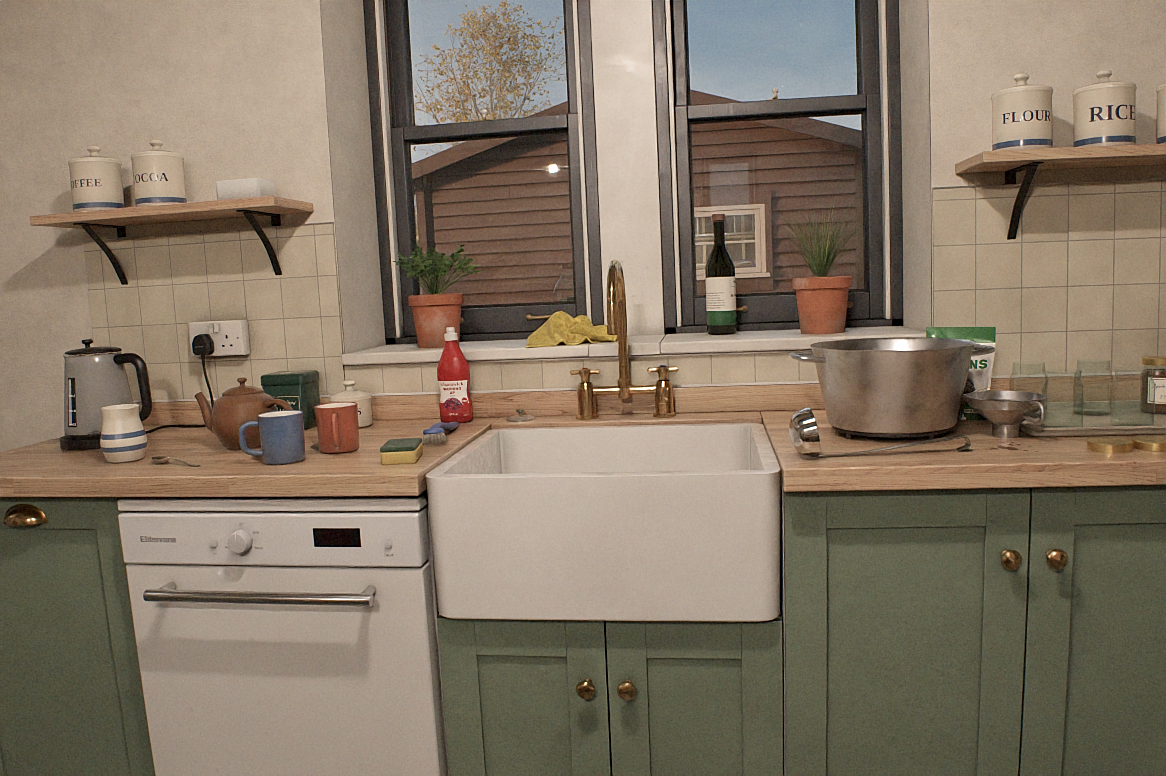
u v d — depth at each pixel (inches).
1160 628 54.22
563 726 60.90
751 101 86.87
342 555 59.66
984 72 72.03
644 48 85.99
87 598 65.14
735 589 56.43
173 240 83.93
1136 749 55.44
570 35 90.40
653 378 79.07
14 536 65.39
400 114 94.04
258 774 63.22
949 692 56.72
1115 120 65.47
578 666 59.80
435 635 61.46
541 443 76.05
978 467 52.72
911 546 55.82
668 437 74.40
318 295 82.54
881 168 85.92
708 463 74.17
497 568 58.53
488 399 81.19
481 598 59.02
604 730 60.17
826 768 58.60
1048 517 54.04
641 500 56.43
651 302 89.23
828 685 57.81
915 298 80.82
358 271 87.10
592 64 87.13
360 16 88.77
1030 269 73.23
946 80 72.55
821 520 56.11
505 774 62.05
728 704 58.97
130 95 83.03
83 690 66.34
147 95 82.78
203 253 83.66
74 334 87.27
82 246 85.86
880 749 57.89
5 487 62.73
